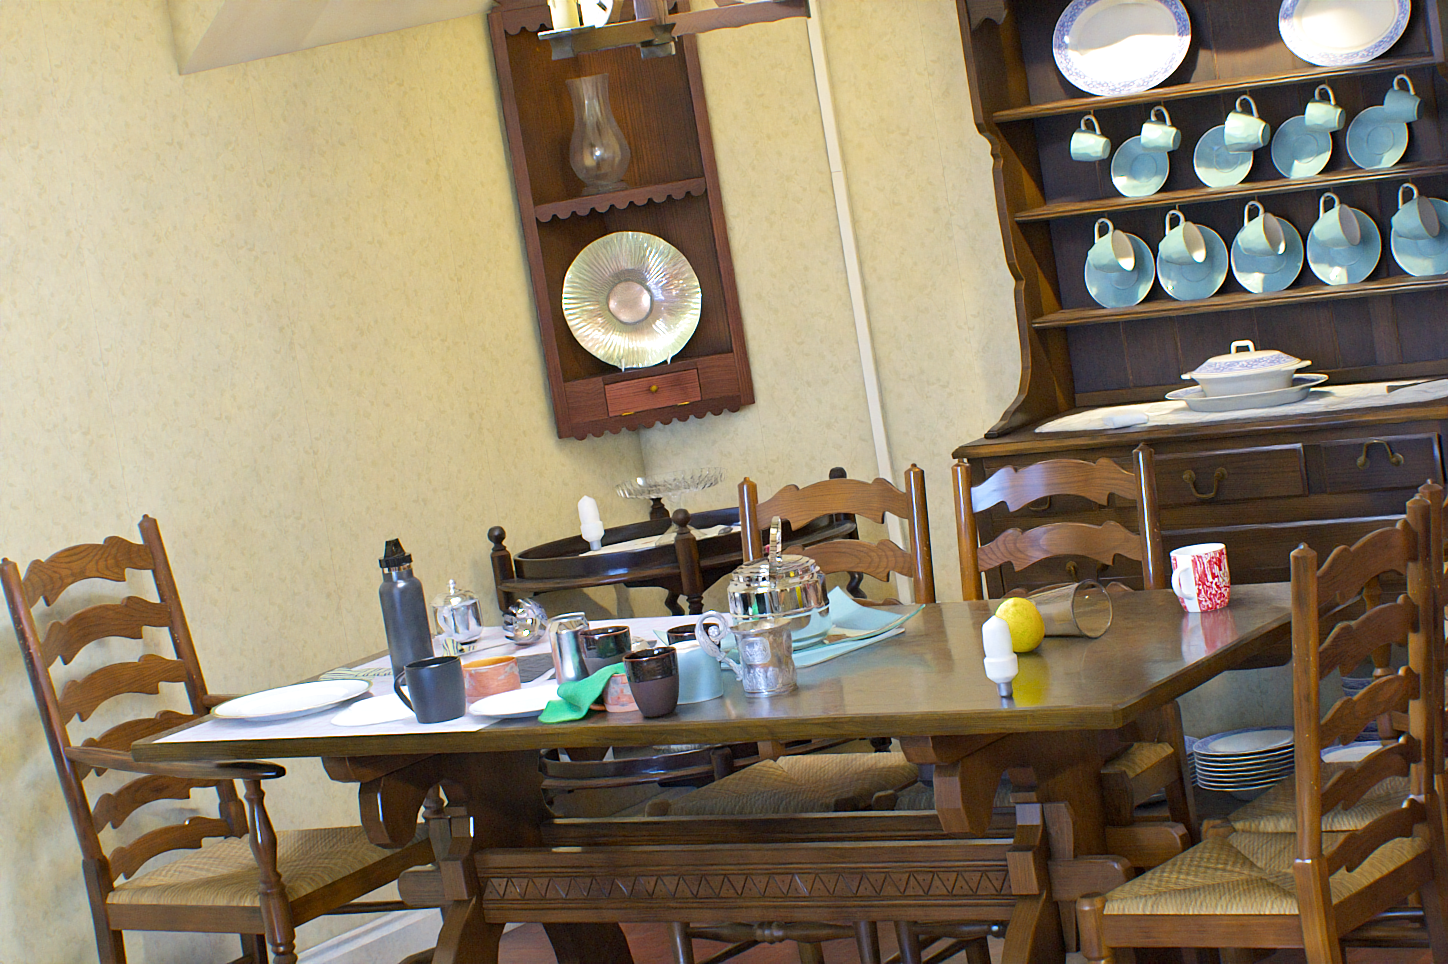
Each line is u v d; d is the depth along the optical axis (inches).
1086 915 213.36
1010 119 295.03
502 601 306.20
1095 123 293.85
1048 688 214.31
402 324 302.57
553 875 244.64
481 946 247.67
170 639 278.52
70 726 269.50
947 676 223.00
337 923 291.60
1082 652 223.75
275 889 249.02
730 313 319.35
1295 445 276.59
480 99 312.49
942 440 312.47
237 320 286.67
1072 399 303.46
